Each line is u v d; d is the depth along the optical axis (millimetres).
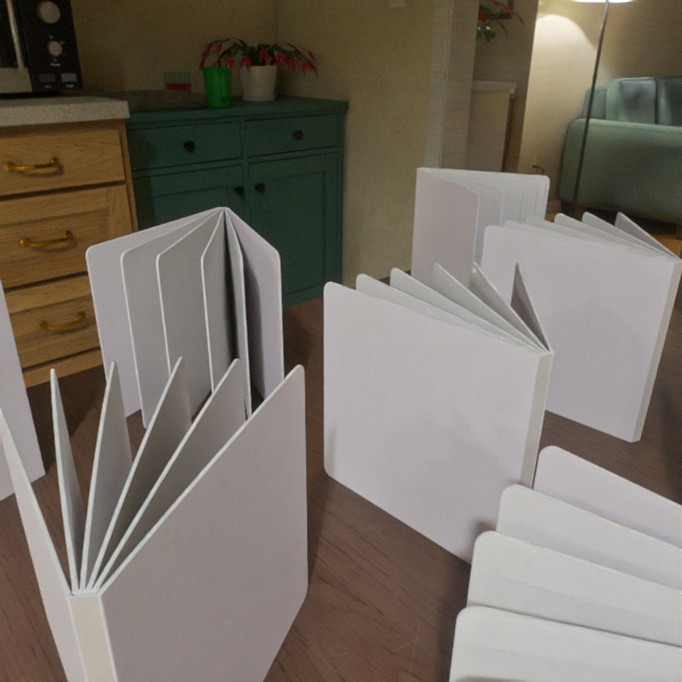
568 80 4019
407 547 409
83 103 1437
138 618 198
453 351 354
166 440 279
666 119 4420
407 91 2049
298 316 752
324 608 364
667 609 183
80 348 1637
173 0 2131
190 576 229
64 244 1528
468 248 694
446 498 393
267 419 277
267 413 276
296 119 2110
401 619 358
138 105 1797
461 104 2002
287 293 2340
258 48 2083
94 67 2034
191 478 255
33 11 1466
